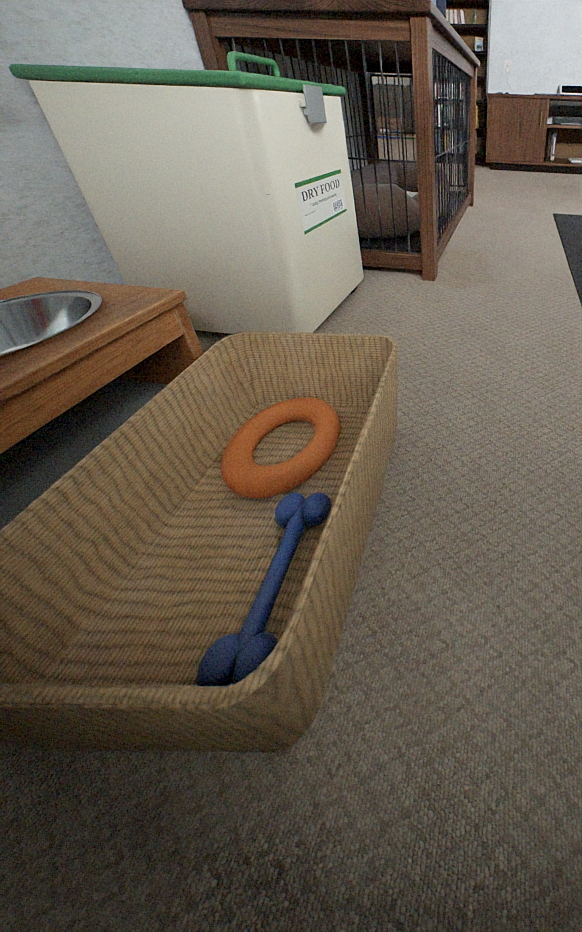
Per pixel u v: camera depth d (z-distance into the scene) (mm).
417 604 349
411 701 292
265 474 399
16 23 523
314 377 512
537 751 271
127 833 235
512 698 295
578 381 650
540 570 379
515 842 237
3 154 520
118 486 332
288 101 566
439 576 371
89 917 210
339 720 281
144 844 232
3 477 445
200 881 221
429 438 525
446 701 292
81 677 275
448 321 817
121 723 206
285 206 578
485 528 415
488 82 3031
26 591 265
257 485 392
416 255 984
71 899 215
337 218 753
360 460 329
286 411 488
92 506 310
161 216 578
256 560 350
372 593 356
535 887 224
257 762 262
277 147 548
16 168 535
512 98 2678
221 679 262
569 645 326
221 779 255
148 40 708
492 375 656
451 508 434
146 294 507
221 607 317
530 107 2692
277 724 232
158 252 611
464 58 1267
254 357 498
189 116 500
